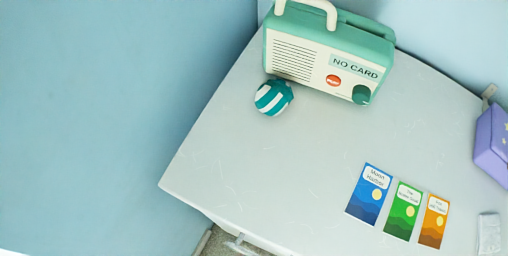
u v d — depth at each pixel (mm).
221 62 558
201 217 905
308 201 364
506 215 306
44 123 214
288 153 395
